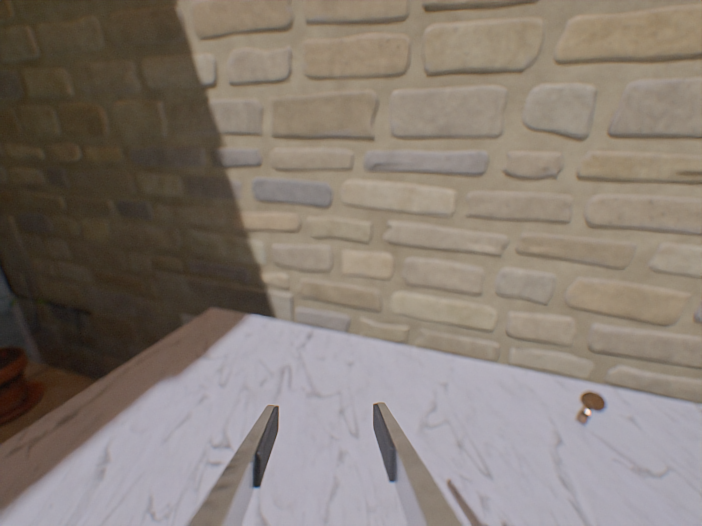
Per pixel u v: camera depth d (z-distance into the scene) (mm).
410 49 602
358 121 675
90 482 396
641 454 459
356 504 380
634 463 445
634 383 685
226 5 679
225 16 688
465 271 718
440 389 581
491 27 548
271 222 840
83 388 1404
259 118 747
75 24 818
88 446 445
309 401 542
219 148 813
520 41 543
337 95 669
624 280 626
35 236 1218
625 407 551
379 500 385
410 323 820
